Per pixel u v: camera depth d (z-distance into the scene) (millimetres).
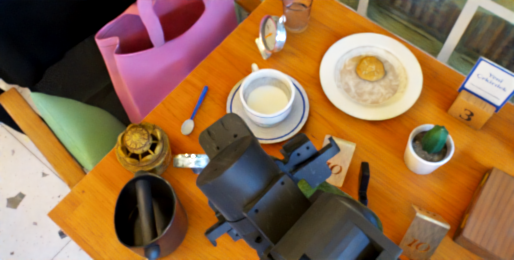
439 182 808
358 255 326
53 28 1118
